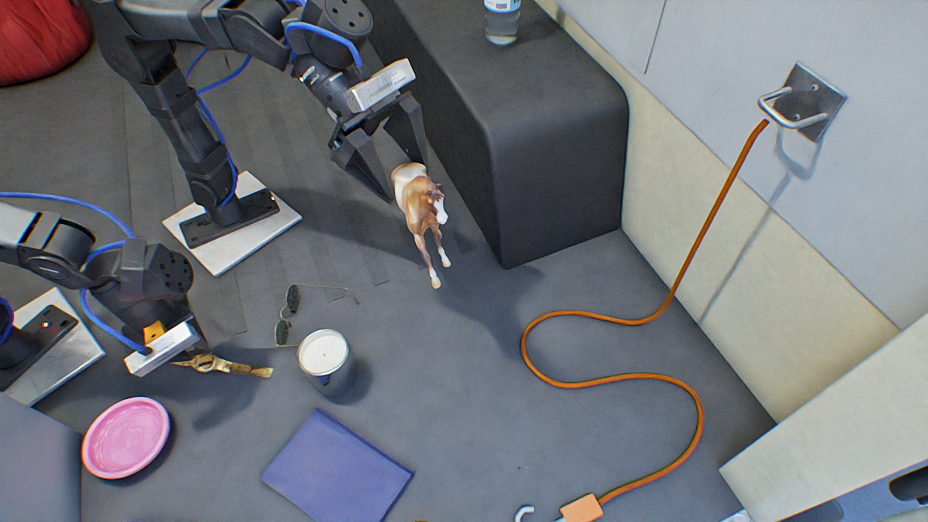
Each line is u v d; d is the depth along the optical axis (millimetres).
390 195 687
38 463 707
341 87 644
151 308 734
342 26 580
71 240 639
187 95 823
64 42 1388
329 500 750
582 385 848
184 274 709
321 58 617
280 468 778
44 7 1320
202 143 884
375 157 650
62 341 910
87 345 905
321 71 641
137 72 743
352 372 837
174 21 651
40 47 1341
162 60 766
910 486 498
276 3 632
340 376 806
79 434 819
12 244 605
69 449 782
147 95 786
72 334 918
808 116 579
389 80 609
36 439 720
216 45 659
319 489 759
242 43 635
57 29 1363
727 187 651
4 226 609
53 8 1339
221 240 1037
